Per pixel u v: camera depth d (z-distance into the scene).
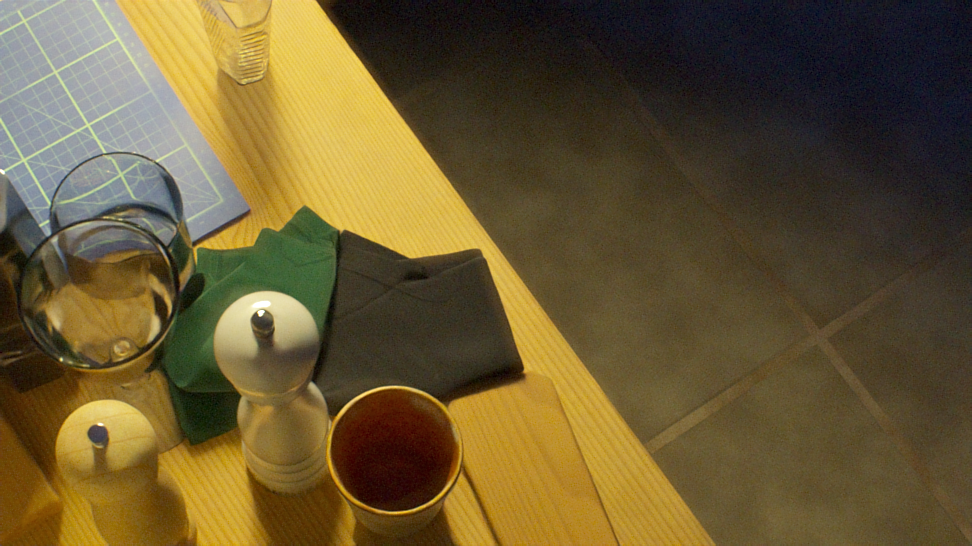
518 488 1.067
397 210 1.152
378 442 1.050
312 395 0.990
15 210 0.936
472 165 2.063
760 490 1.914
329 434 0.984
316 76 1.190
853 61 2.141
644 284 2.009
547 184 2.056
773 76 2.128
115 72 1.183
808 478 1.922
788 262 2.027
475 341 1.103
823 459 1.931
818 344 1.988
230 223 1.144
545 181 2.058
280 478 1.037
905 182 2.076
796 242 2.038
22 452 1.054
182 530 1.005
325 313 1.099
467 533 1.066
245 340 0.879
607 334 1.982
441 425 1.006
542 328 1.122
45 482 1.048
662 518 1.074
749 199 2.058
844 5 2.174
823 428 1.946
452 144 2.073
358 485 1.062
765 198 2.059
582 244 2.026
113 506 0.907
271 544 1.058
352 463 1.039
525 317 1.125
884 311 2.006
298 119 1.177
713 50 2.139
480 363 1.091
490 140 2.077
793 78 2.128
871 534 1.898
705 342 1.982
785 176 2.072
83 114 1.169
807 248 2.035
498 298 1.113
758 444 1.936
